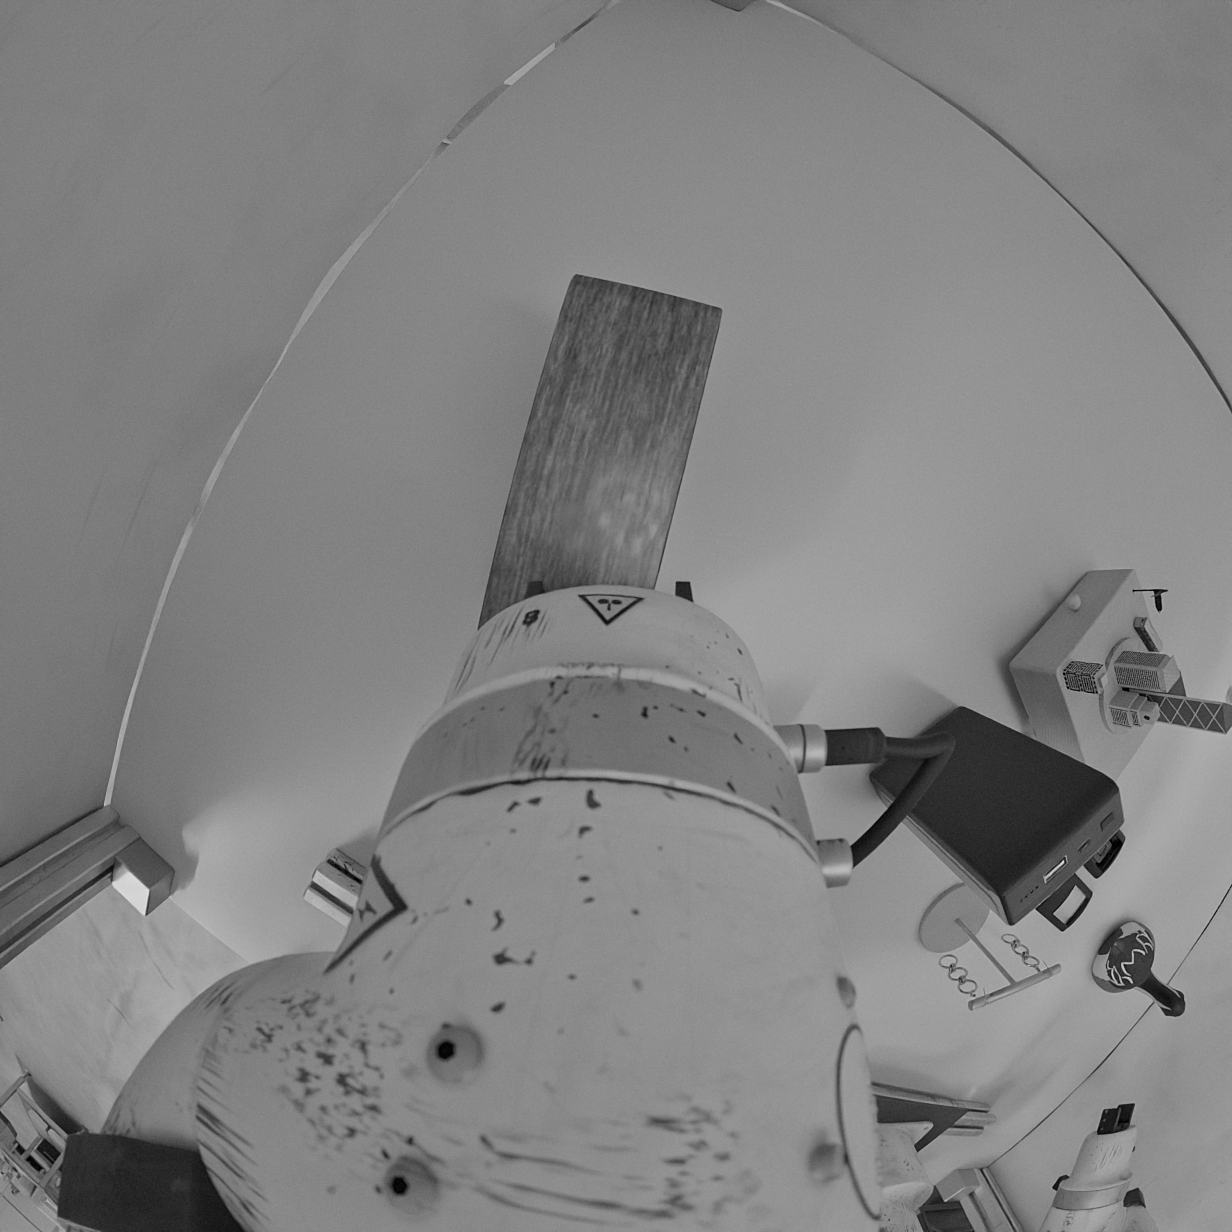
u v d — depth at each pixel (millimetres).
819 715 328
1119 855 351
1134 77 132
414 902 61
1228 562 325
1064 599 325
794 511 316
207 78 112
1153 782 344
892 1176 270
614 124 286
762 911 61
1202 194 169
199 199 164
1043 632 307
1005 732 267
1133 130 176
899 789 290
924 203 293
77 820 293
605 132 286
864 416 310
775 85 282
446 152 285
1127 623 279
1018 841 198
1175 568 324
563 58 277
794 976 55
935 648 326
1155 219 231
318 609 316
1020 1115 394
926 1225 1165
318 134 195
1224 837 359
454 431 307
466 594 317
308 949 342
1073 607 293
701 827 68
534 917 55
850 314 303
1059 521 319
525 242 295
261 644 317
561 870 60
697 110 285
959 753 281
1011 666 308
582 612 128
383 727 324
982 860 204
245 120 150
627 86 281
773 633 323
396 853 71
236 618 315
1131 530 320
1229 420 311
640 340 203
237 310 237
